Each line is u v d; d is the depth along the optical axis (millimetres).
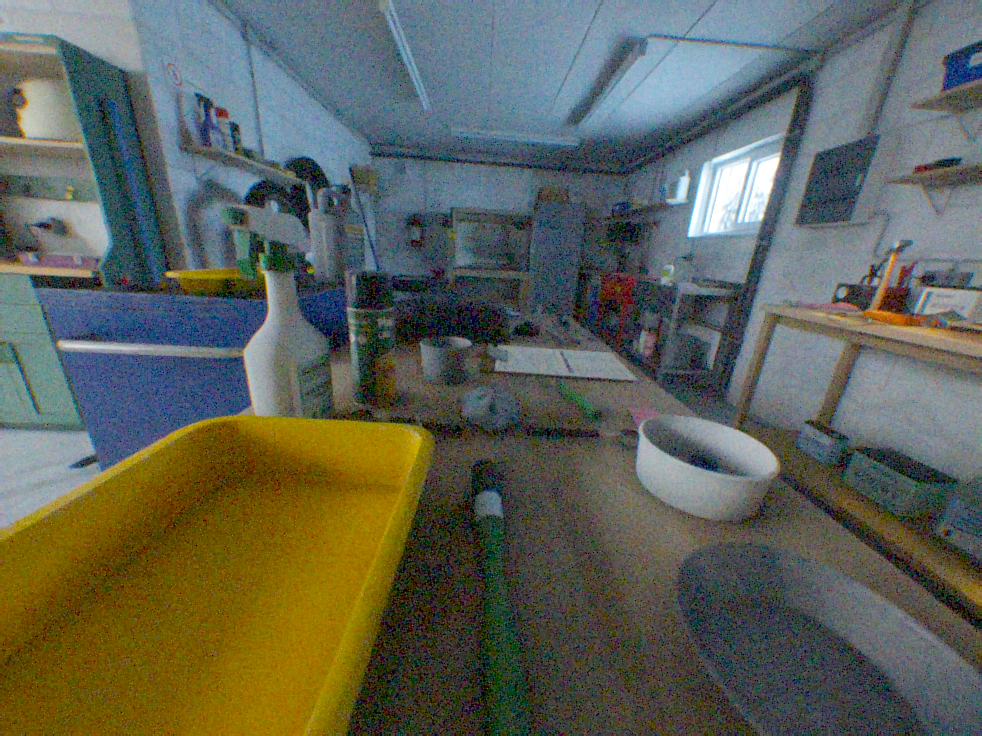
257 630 221
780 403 2478
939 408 1625
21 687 187
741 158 3140
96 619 221
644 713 195
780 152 2573
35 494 1482
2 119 1629
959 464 1549
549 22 2164
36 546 218
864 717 190
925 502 1421
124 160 1697
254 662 204
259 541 285
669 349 3193
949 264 1613
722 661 212
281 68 2838
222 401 738
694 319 3370
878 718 190
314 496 340
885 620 223
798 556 257
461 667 211
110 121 1669
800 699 196
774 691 199
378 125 4237
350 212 1116
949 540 1285
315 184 3351
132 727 174
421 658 214
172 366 710
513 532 315
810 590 248
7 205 1893
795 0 1862
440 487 369
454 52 2561
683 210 3800
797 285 2386
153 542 278
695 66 2541
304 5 2154
